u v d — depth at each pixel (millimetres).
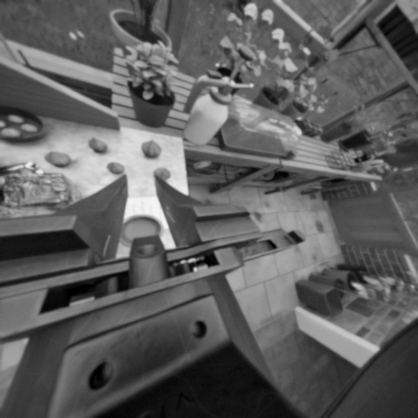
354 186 1985
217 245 52
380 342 1042
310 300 1402
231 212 60
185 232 71
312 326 1306
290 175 1404
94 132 332
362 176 1220
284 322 1367
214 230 56
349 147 1168
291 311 1442
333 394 1367
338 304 1365
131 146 360
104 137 339
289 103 761
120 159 339
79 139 315
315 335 1284
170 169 387
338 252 2090
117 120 324
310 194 2220
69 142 305
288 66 506
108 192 76
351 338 1070
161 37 453
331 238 2119
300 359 1328
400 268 1644
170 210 86
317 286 1422
